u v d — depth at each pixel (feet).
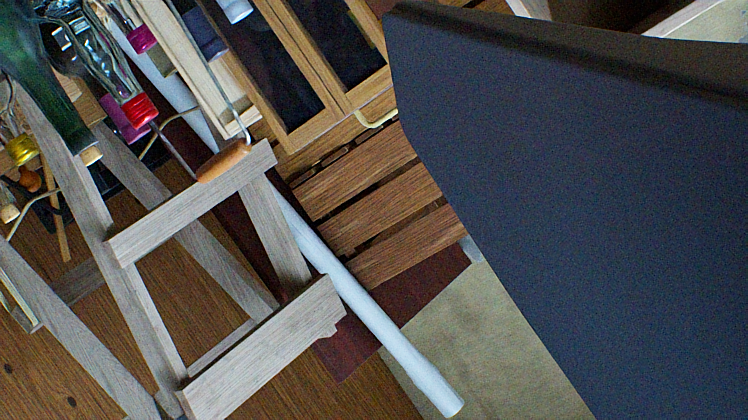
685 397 0.346
